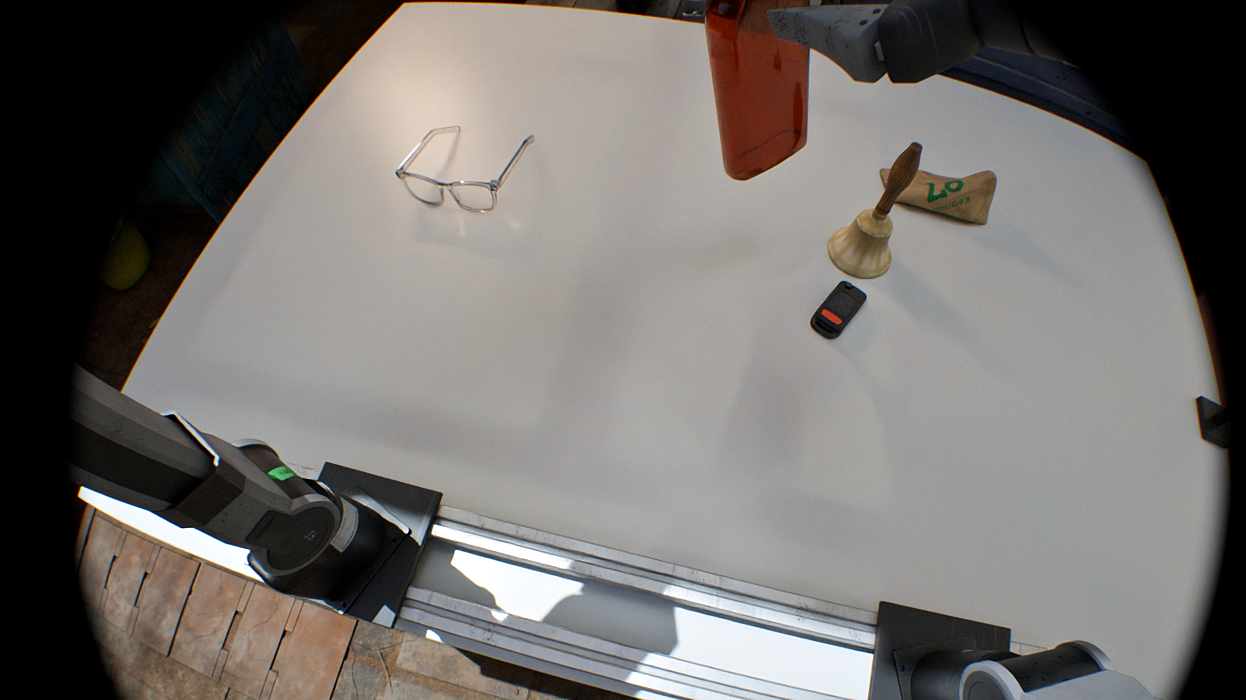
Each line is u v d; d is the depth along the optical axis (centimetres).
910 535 49.2
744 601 44.5
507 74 73.5
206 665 110.8
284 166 67.1
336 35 201.8
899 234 62.6
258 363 55.4
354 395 54.0
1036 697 25.9
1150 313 59.7
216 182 135.0
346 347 56.1
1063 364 56.3
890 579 47.7
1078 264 62.0
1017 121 72.5
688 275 59.7
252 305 58.3
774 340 56.7
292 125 173.5
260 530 28.7
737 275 59.8
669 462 51.6
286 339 56.5
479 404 53.7
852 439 52.7
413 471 51.1
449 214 63.0
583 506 50.0
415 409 53.5
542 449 52.0
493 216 62.8
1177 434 53.4
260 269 60.3
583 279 59.4
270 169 67.0
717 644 45.6
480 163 66.3
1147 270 62.5
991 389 55.0
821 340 56.8
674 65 74.3
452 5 82.0
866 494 50.6
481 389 54.3
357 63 75.9
